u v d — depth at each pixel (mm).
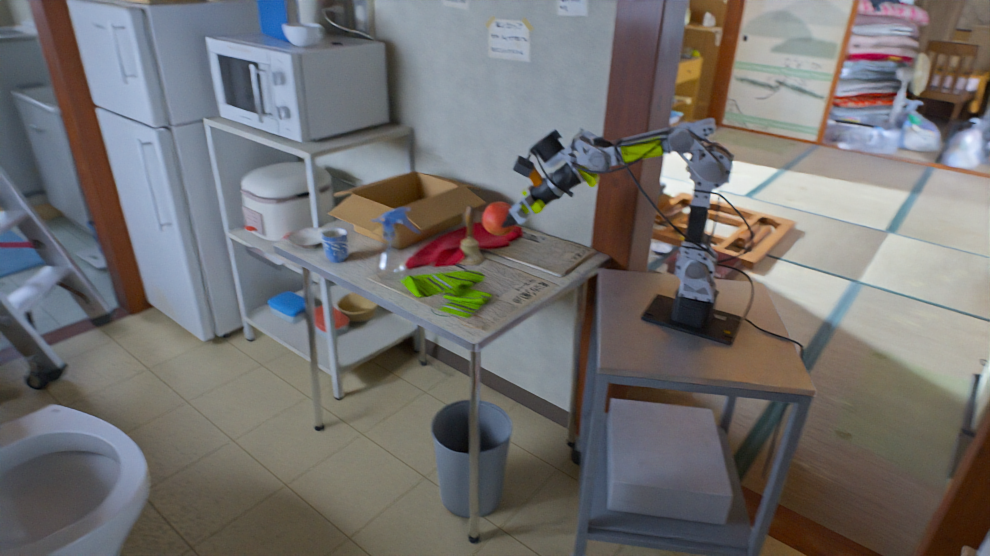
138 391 2281
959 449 2122
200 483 1905
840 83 6127
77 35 2217
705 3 5680
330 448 2054
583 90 1661
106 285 2962
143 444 2044
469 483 1738
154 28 1992
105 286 2954
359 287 1584
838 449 2113
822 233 3755
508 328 1460
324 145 1908
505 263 1724
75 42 2248
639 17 1487
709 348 1375
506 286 1607
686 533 1525
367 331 2458
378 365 2463
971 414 2284
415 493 1896
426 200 1790
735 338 1413
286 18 1904
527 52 1728
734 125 5920
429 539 1750
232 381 2349
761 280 3193
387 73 2110
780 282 3179
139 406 2209
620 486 1537
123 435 1488
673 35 1524
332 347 2158
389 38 2046
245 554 1690
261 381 2354
